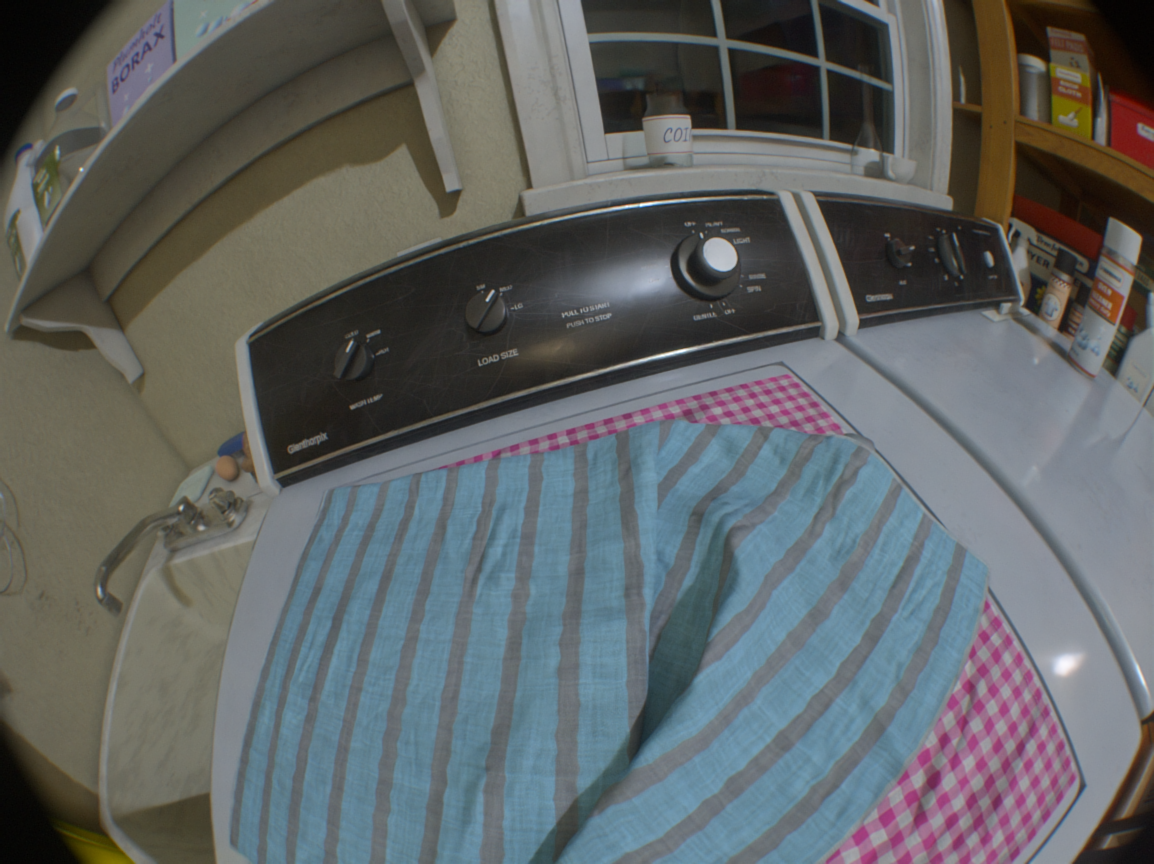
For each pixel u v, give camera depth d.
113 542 0.264
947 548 0.170
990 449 0.218
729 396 0.312
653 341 0.346
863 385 0.305
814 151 0.523
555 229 0.324
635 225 0.332
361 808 0.110
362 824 0.103
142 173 0.134
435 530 0.248
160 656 0.272
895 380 0.315
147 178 0.153
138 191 0.156
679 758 0.118
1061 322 0.418
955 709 0.104
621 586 0.193
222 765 0.108
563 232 0.325
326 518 0.271
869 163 0.543
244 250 0.349
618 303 0.338
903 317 0.386
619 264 0.334
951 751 0.089
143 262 0.252
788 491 0.226
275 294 0.415
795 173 0.449
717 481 0.245
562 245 0.326
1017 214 0.430
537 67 0.314
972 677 0.111
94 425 0.250
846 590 0.173
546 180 0.427
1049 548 0.140
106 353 0.250
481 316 0.300
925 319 0.392
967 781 0.072
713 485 0.243
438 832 0.105
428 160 0.378
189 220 0.268
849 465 0.204
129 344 0.310
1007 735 0.077
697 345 0.349
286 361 0.302
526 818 0.112
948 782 0.078
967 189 0.519
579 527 0.234
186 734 0.240
